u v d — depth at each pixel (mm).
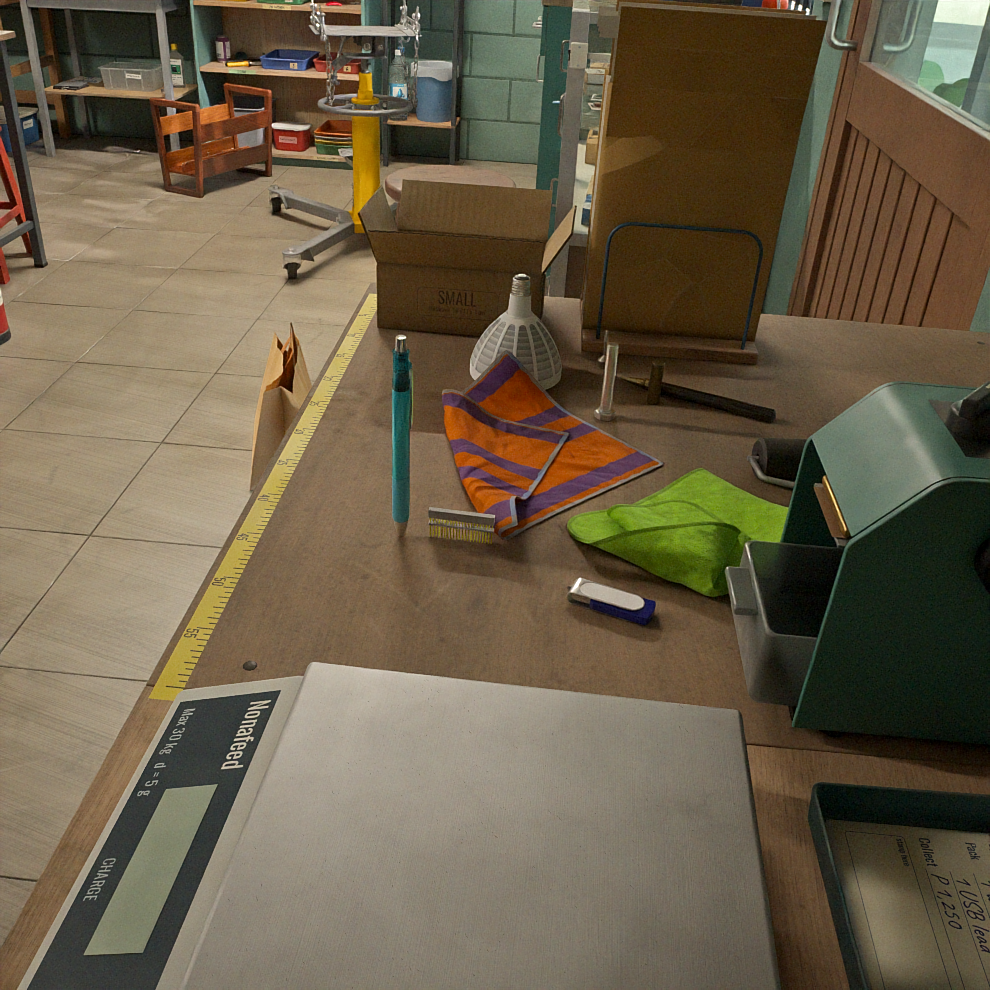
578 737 437
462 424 771
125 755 482
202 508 2111
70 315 2982
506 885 370
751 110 809
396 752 424
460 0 4509
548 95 3074
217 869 383
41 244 3298
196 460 2282
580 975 340
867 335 1010
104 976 351
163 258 3460
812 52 774
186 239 3652
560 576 627
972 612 462
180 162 4218
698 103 809
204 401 2537
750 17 760
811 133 1962
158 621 1786
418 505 690
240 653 550
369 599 597
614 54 824
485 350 839
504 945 349
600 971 342
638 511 677
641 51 784
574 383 874
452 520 647
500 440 771
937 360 963
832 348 975
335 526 662
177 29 4709
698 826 398
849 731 509
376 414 804
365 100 3412
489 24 4586
